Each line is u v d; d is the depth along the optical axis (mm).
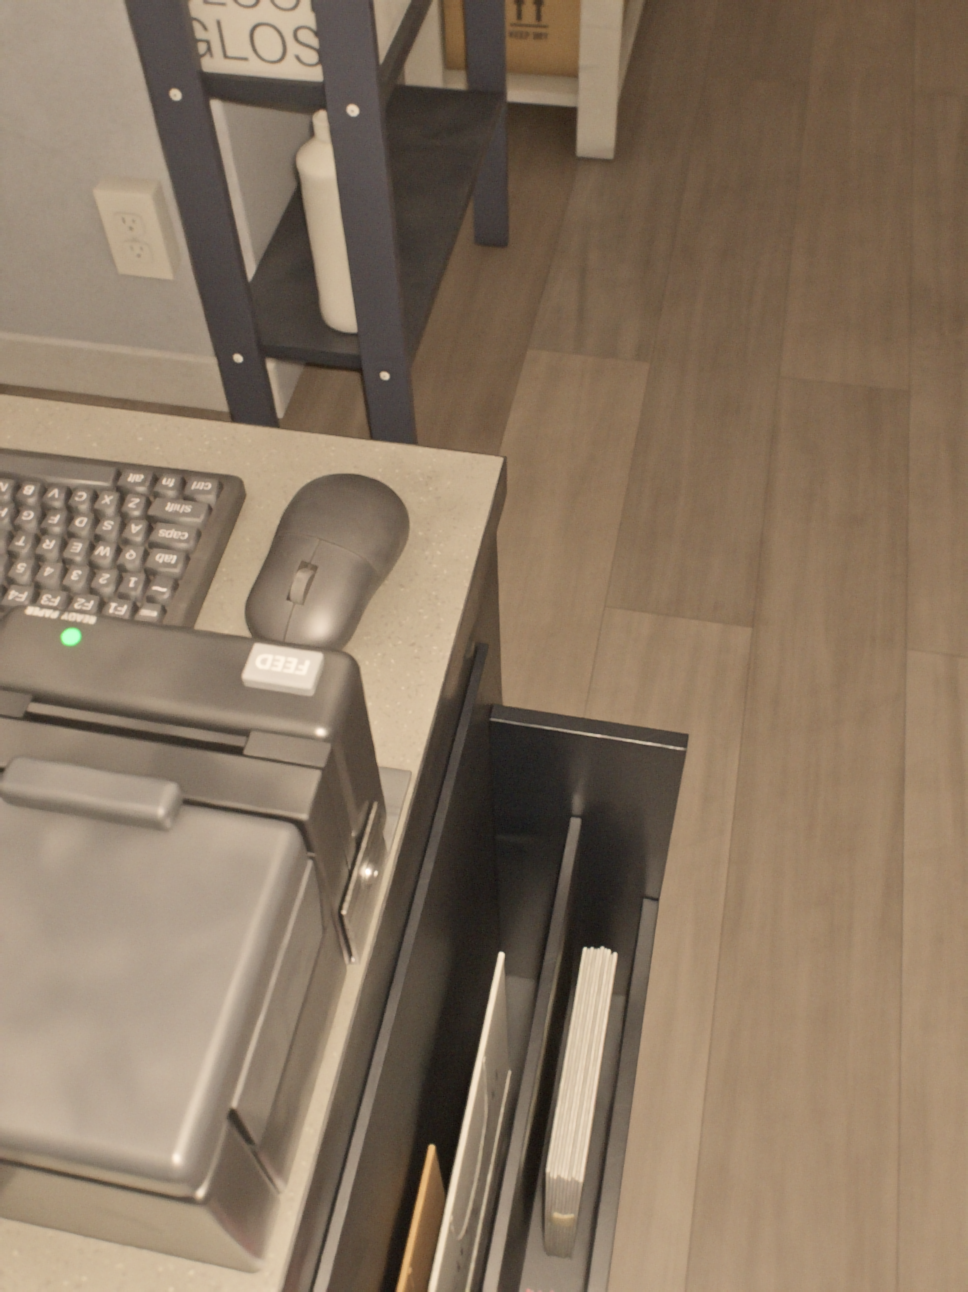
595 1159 987
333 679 458
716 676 1510
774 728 1465
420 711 603
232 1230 408
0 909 404
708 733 1464
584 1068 806
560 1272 941
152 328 1719
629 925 954
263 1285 458
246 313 1436
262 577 617
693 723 1472
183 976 389
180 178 1309
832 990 1280
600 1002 830
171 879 408
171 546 644
